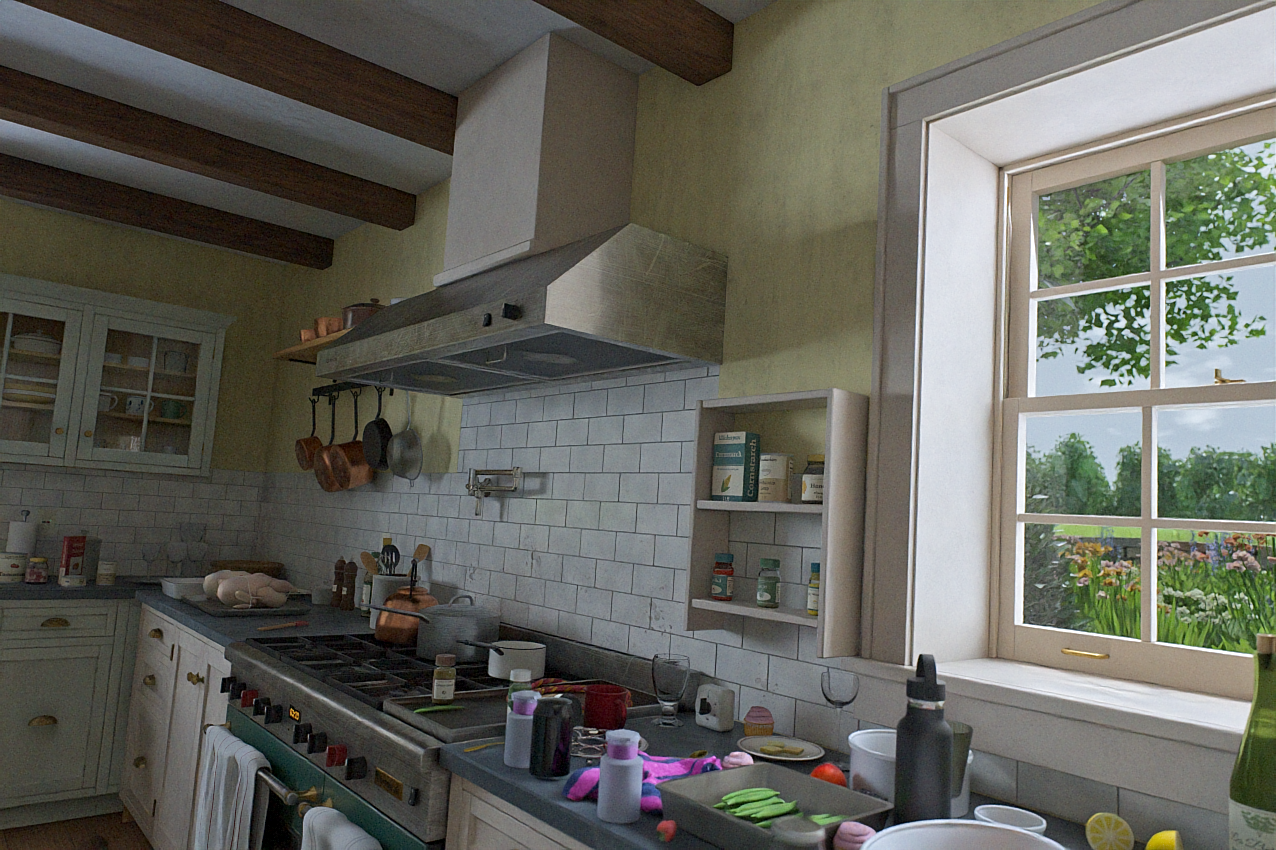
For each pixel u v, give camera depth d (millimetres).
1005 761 1406
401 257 3457
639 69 2349
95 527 3972
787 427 1835
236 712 2345
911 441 1585
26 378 3562
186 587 3306
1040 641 1665
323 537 3751
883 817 1165
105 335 3748
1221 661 1438
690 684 1919
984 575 1726
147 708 3256
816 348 1800
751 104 2030
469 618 2293
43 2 1969
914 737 1145
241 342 4415
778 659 1784
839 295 1770
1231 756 1162
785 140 1934
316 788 1878
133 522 4073
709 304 1982
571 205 2208
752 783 1323
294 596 3577
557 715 1350
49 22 2299
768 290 1922
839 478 1614
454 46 2291
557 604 2391
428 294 2491
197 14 2108
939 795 1131
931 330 1629
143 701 3306
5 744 3255
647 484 2160
